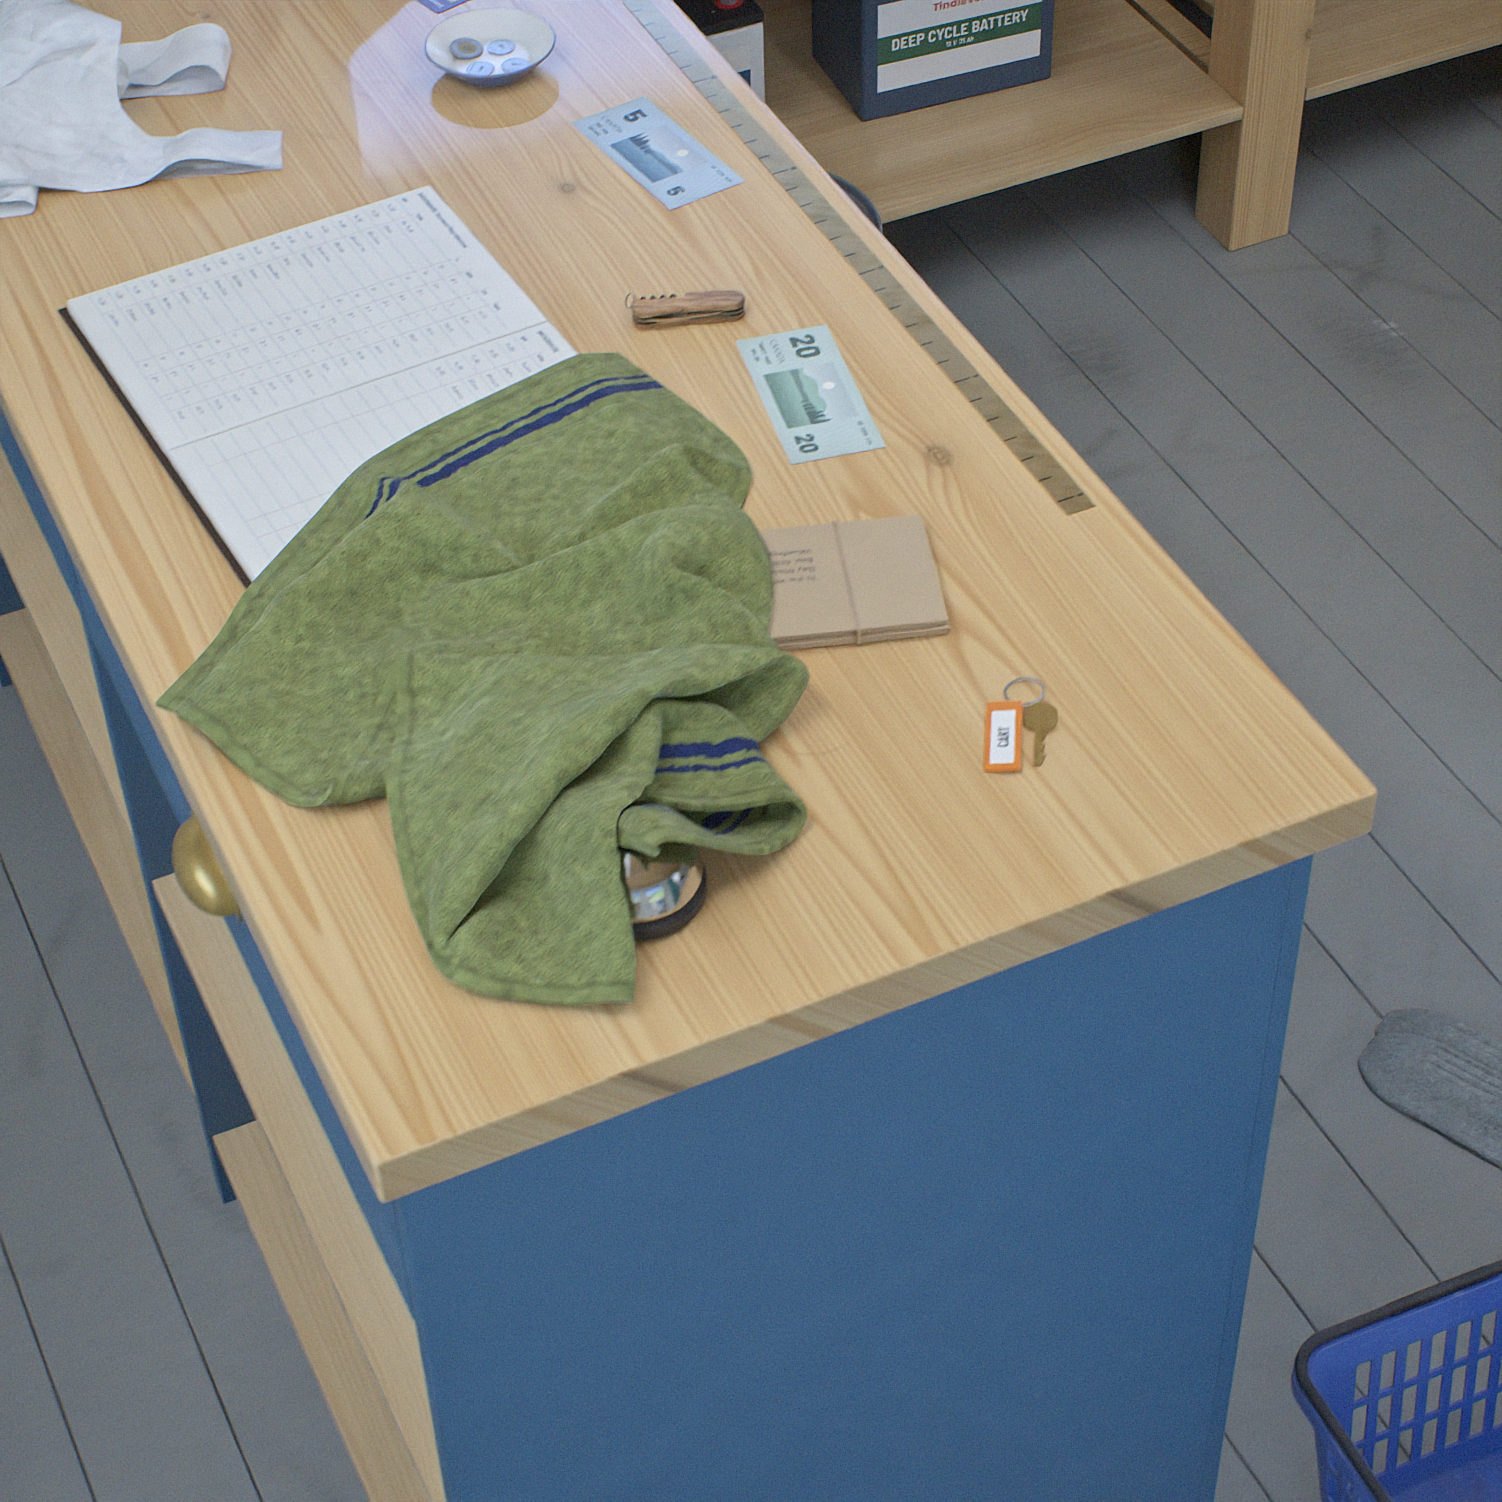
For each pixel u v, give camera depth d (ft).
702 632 6.330
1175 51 12.575
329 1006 5.757
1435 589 11.176
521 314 7.284
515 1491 6.471
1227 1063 6.616
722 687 6.224
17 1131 9.473
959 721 6.286
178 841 6.629
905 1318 6.711
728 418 7.045
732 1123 5.962
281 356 7.184
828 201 7.684
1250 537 11.413
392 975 5.811
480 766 6.024
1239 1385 8.693
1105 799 6.111
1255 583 11.222
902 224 12.966
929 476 6.873
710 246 7.552
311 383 7.104
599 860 5.768
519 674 6.243
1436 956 9.866
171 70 8.140
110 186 7.793
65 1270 9.082
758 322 7.316
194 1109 9.522
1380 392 12.039
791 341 7.254
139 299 7.366
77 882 10.251
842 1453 6.969
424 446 6.899
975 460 6.911
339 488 6.796
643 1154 5.900
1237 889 6.206
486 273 7.411
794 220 7.626
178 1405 8.726
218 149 7.848
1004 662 6.414
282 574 6.584
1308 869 6.280
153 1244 9.144
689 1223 6.117
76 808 10.040
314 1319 8.535
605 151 7.872
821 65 12.509
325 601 6.487
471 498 6.759
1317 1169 9.247
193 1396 8.747
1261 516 11.501
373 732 6.264
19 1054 9.702
